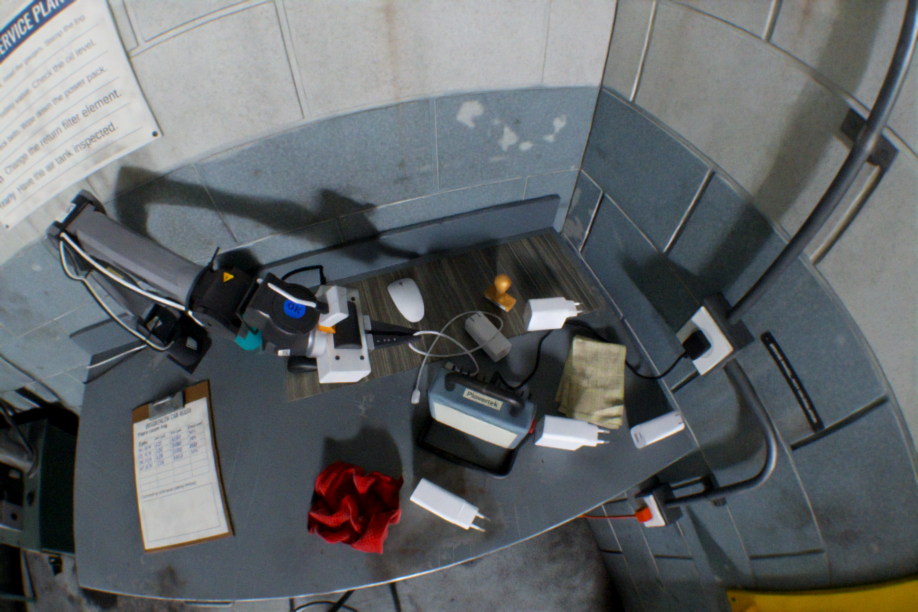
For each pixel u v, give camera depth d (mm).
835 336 243
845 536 177
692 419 543
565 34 457
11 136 233
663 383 621
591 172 686
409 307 671
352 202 626
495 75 499
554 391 578
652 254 578
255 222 586
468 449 528
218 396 589
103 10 207
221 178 493
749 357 397
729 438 448
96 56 248
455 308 688
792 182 267
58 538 509
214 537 428
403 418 564
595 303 681
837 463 226
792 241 271
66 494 637
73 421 867
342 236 689
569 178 738
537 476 494
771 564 309
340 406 579
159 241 531
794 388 312
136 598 825
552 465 502
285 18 343
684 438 500
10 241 348
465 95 518
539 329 642
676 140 438
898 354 147
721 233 410
